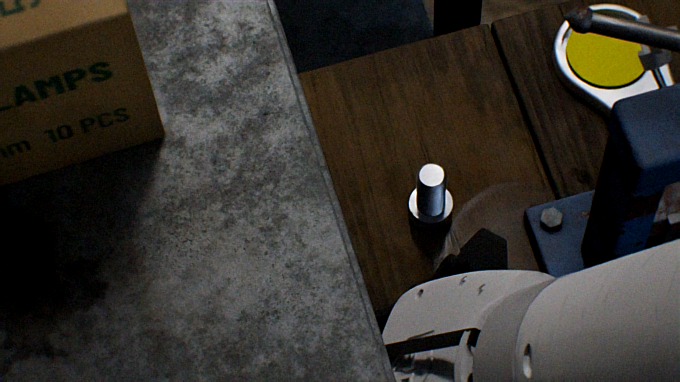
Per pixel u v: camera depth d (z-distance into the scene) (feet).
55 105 1.864
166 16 2.089
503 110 3.855
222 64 2.054
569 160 3.791
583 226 3.662
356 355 1.881
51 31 1.742
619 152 3.070
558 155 3.797
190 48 2.067
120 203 1.977
